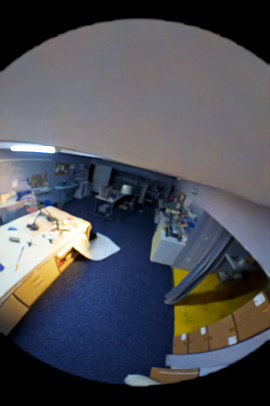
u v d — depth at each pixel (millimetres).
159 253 2590
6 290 368
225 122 60
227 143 94
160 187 8767
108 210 5227
